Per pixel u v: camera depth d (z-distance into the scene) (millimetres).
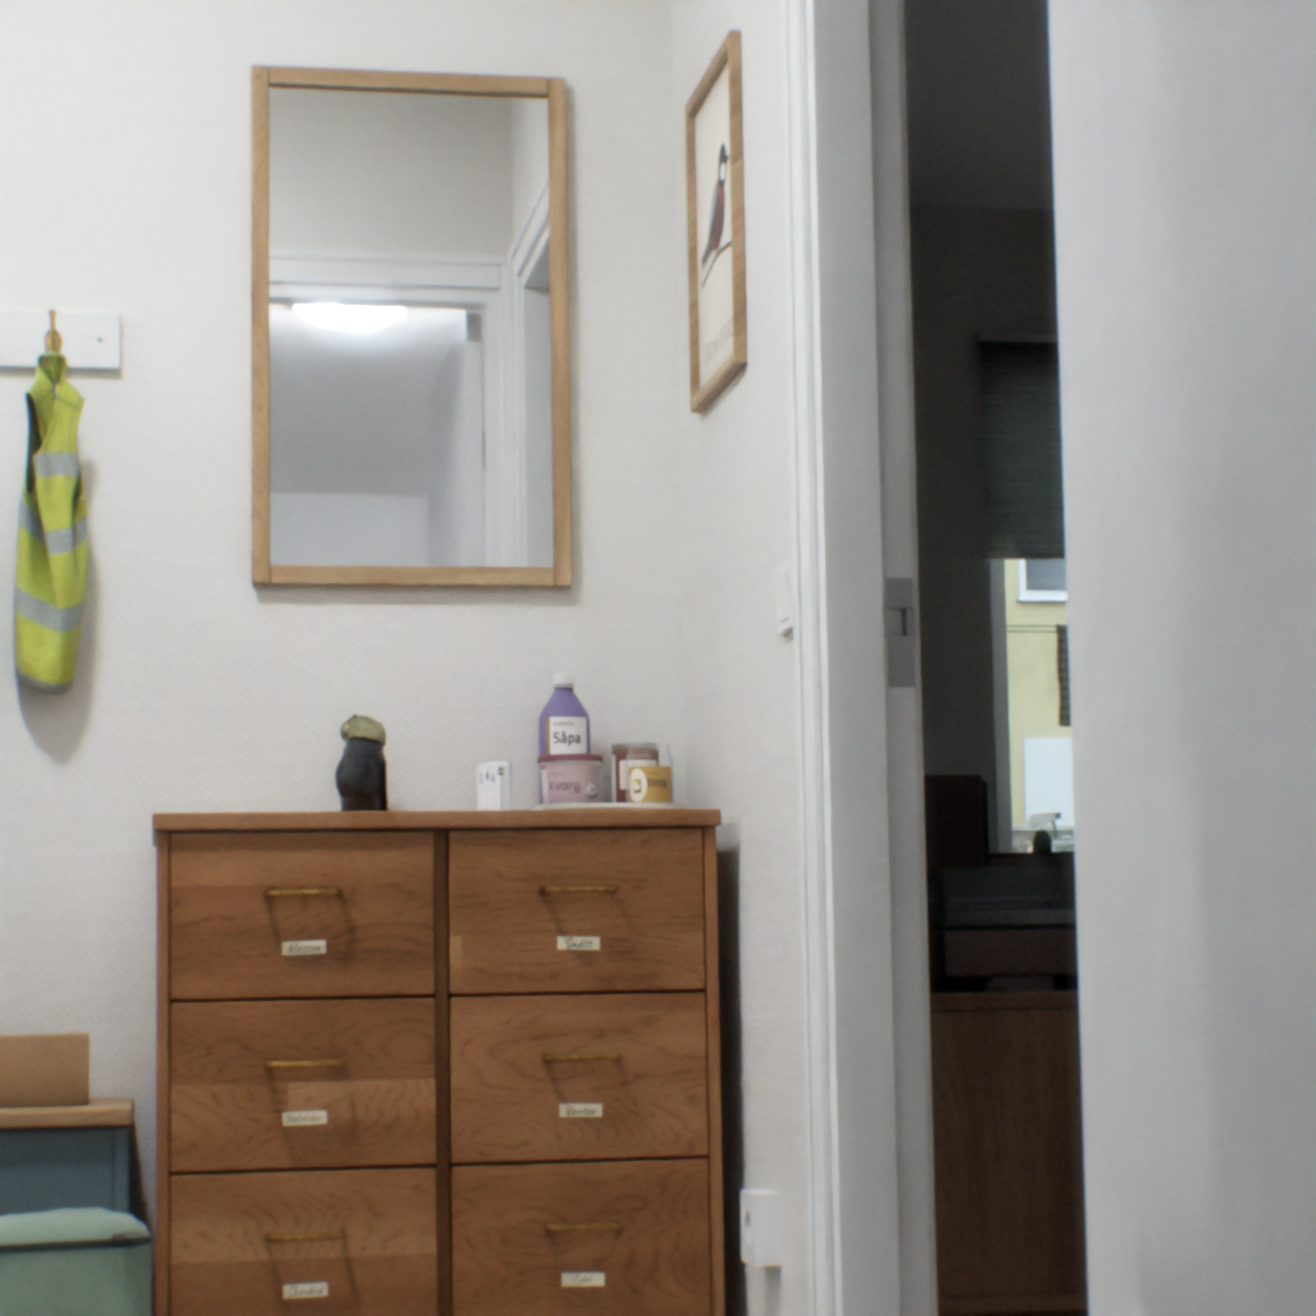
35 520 4018
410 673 4170
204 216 4179
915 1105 3322
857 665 3346
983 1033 3552
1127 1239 2018
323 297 4189
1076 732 2238
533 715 4198
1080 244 2123
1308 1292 1700
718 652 3984
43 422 4023
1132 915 2008
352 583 4144
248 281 4182
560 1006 3759
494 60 4288
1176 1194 1921
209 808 4094
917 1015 3333
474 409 4215
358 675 4155
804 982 3377
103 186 4155
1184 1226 1906
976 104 6493
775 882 3614
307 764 4127
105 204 4153
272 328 4170
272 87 4206
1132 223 2010
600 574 4239
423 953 3731
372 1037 3707
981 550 7259
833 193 3400
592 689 4219
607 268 4289
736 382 3862
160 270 4159
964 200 7285
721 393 3965
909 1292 3298
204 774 4098
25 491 4003
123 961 4049
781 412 3582
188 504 4132
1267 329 1765
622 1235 3744
